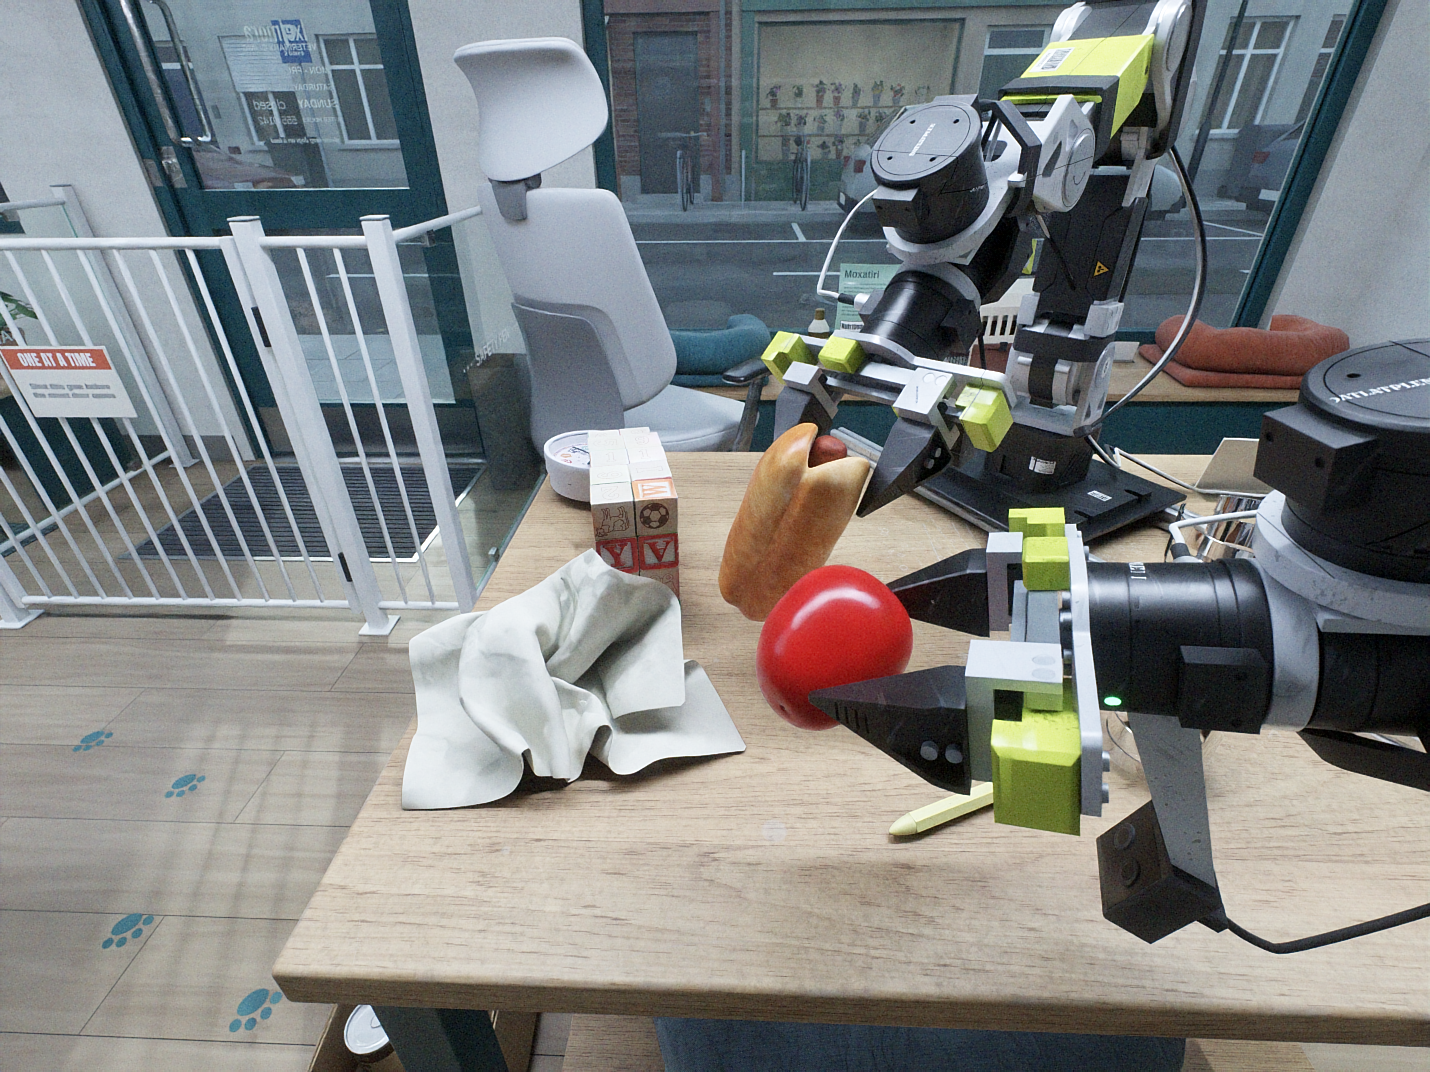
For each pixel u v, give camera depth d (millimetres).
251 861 1250
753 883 364
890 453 390
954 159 344
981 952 332
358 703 1592
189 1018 1030
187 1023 1024
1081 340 585
